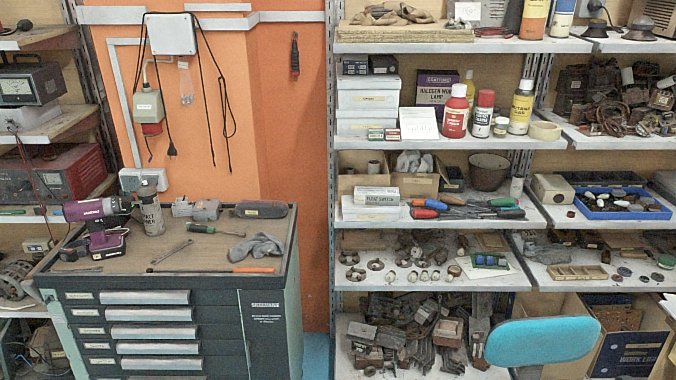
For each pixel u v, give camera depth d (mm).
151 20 1437
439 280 1791
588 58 1736
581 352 1380
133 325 1481
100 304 1444
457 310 2088
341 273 1833
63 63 1760
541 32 1373
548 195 1728
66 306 1449
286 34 1732
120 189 2004
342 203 1647
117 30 1521
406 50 1350
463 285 1764
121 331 1468
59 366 1936
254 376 1592
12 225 2119
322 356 2321
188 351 1502
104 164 1880
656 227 1637
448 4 1580
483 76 1772
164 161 1750
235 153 1731
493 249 1972
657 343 1861
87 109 1748
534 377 1441
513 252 1960
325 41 1743
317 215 2116
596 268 1841
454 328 1952
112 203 1428
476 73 1767
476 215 1672
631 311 1996
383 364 1968
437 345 2139
